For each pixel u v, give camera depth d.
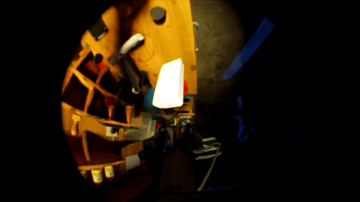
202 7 0.319
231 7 0.228
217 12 0.340
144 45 0.141
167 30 0.112
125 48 0.114
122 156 0.409
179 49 0.163
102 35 0.063
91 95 0.114
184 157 0.090
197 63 1.111
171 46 0.153
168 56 0.184
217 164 1.792
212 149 0.114
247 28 0.387
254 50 0.628
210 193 0.692
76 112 0.063
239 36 0.536
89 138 0.190
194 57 0.186
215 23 0.475
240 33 0.492
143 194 0.429
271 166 0.982
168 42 0.142
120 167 0.348
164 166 0.081
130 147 0.524
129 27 0.083
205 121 3.849
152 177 0.534
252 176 1.345
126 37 0.105
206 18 0.438
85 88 0.117
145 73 0.230
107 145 0.309
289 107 0.891
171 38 0.132
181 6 0.060
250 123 2.822
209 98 2.374
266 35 0.314
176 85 0.153
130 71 0.162
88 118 0.208
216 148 0.114
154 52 0.167
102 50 0.106
